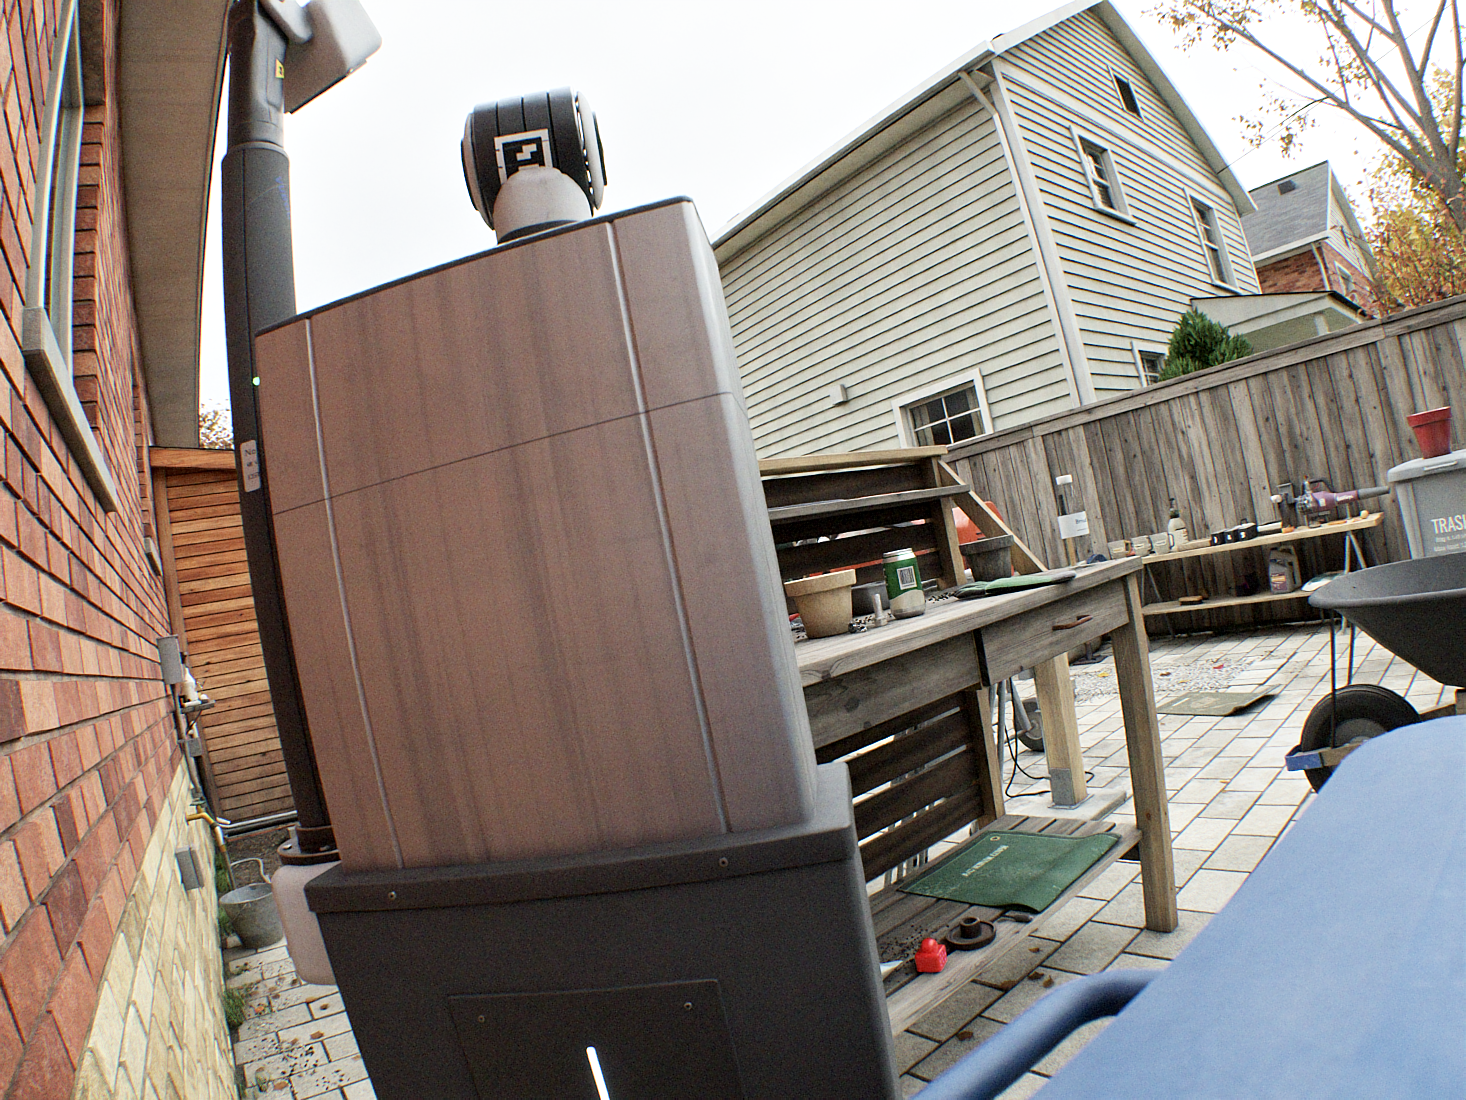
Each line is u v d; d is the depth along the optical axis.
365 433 0.397
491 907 0.371
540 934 0.368
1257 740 2.828
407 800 0.393
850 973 0.351
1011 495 6.428
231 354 0.474
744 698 0.374
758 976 0.356
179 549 4.805
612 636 0.381
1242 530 4.522
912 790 1.956
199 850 2.999
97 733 1.145
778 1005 0.354
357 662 0.398
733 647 0.374
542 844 0.384
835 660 1.127
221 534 4.991
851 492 1.970
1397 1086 0.085
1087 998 0.197
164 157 2.831
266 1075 1.686
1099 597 1.641
